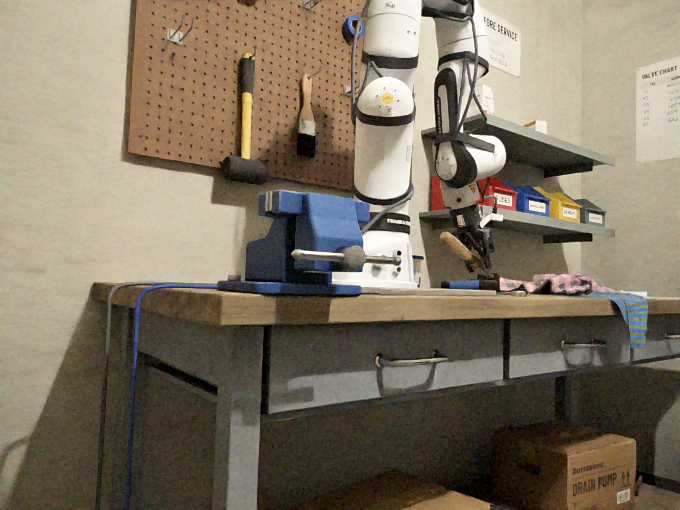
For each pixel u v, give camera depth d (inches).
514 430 64.72
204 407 48.33
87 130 42.84
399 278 38.06
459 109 43.82
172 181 47.04
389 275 37.59
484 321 38.07
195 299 25.49
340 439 57.79
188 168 47.98
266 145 51.95
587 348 46.94
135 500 40.83
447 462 68.31
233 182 50.70
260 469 51.68
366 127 37.50
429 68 68.15
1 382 38.81
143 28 44.88
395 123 36.52
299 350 28.30
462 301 33.24
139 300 28.41
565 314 40.68
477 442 72.14
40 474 40.18
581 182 91.05
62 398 41.23
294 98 54.23
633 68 85.23
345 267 23.85
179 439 46.83
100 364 42.99
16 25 39.98
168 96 46.05
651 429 79.88
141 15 44.80
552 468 57.17
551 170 82.90
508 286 63.50
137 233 45.06
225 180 50.19
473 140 44.85
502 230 76.86
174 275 46.93
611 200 86.76
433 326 34.77
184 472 47.03
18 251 39.68
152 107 45.18
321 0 53.92
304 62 54.99
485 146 45.62
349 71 58.72
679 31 80.12
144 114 44.75
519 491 60.62
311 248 24.13
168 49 46.16
